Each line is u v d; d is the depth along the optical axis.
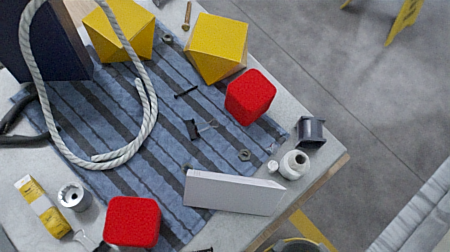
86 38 0.559
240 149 0.500
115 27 0.448
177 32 0.579
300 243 1.164
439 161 1.641
